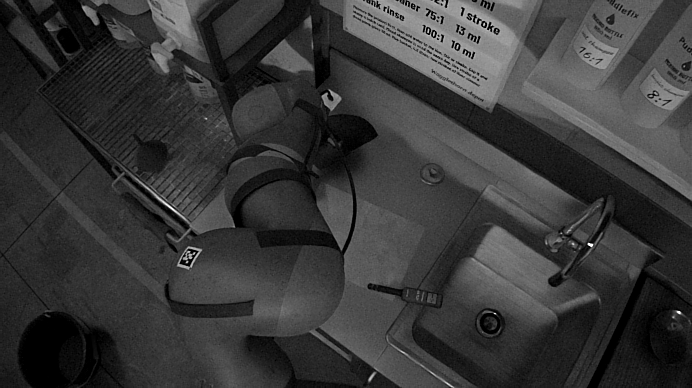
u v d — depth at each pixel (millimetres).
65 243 2088
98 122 1521
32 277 2010
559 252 1181
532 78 725
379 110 1367
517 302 1355
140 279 2024
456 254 1178
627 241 1114
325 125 823
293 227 618
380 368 1059
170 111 1531
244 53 1086
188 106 1543
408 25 1061
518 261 1271
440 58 1079
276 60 1486
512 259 1283
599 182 1054
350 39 1252
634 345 1093
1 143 2328
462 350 1295
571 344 1146
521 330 1319
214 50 965
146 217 1420
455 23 967
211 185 1415
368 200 1243
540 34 859
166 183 1458
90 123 1522
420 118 1301
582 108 702
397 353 1074
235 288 539
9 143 2327
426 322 1330
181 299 553
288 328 568
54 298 1972
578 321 1201
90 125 1508
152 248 2088
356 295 1134
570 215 1193
